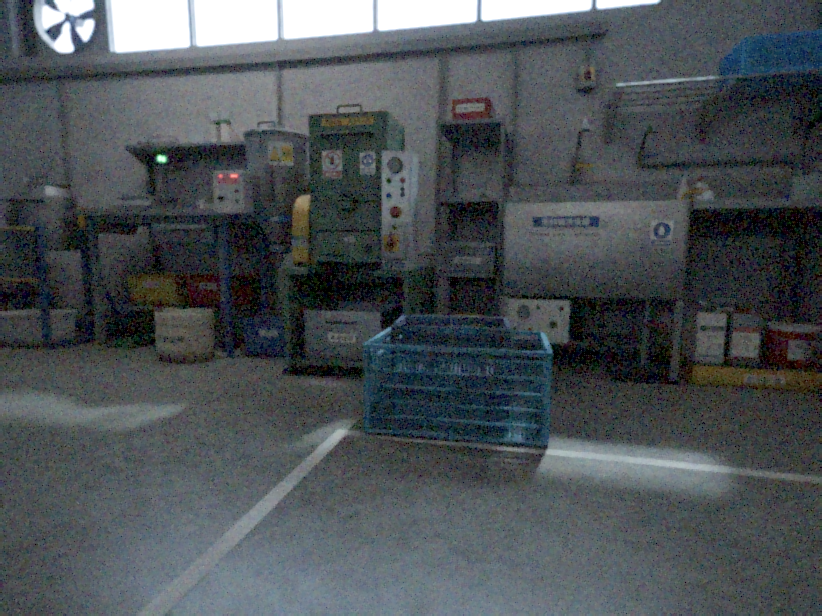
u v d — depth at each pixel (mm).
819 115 2631
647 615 870
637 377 2488
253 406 1985
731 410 1997
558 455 1530
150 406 1982
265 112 3416
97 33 3788
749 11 2737
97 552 1038
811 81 2540
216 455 1514
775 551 1064
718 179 2857
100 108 3695
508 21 3006
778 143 2775
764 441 1675
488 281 3211
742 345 2384
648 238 2311
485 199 2649
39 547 1058
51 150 3831
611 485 1342
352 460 1482
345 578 954
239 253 3585
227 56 3374
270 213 2801
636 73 2887
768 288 2866
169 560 1009
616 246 2345
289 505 1221
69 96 3741
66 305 3971
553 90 2994
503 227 2457
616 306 3056
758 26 2735
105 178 3757
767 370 2303
